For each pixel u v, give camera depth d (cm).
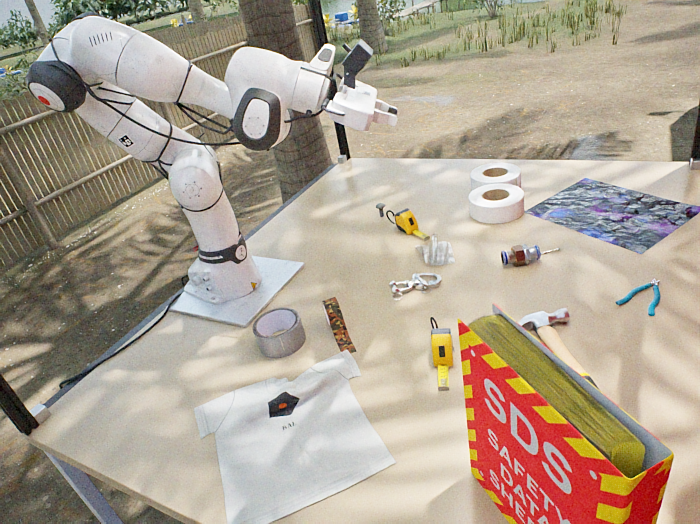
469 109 506.4
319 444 86.0
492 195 147.6
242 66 87.1
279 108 89.2
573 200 143.1
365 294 122.1
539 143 396.4
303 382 99.6
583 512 48.1
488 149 404.7
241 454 87.1
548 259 120.7
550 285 112.0
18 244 377.4
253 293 129.5
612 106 439.9
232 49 548.6
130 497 179.9
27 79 89.7
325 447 85.2
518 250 118.5
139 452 91.9
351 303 120.0
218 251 122.9
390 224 150.8
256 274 132.7
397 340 105.7
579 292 108.1
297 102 89.6
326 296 124.4
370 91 96.9
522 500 61.3
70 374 249.2
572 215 136.1
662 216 127.6
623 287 106.9
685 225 122.4
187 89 95.0
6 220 363.4
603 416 46.1
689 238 117.5
